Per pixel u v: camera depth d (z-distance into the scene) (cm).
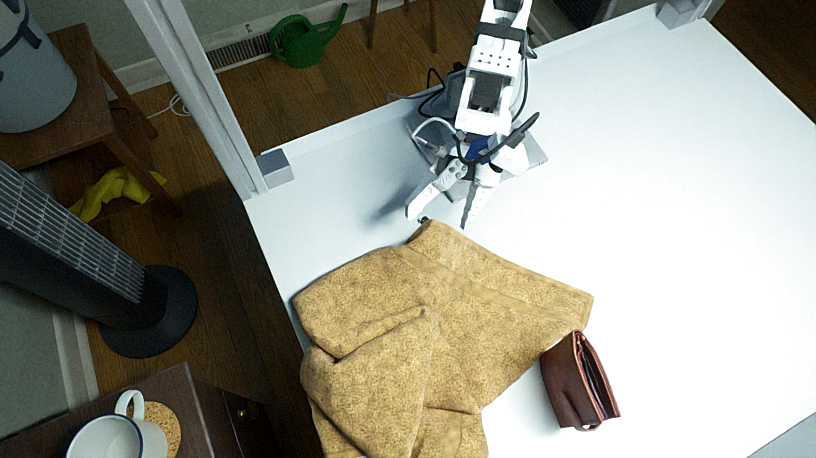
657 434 54.9
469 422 53.6
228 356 128.0
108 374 125.6
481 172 53.2
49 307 123.3
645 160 70.7
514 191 68.2
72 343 124.2
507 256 64.0
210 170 152.4
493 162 45.0
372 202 67.2
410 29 179.5
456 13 183.3
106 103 109.7
